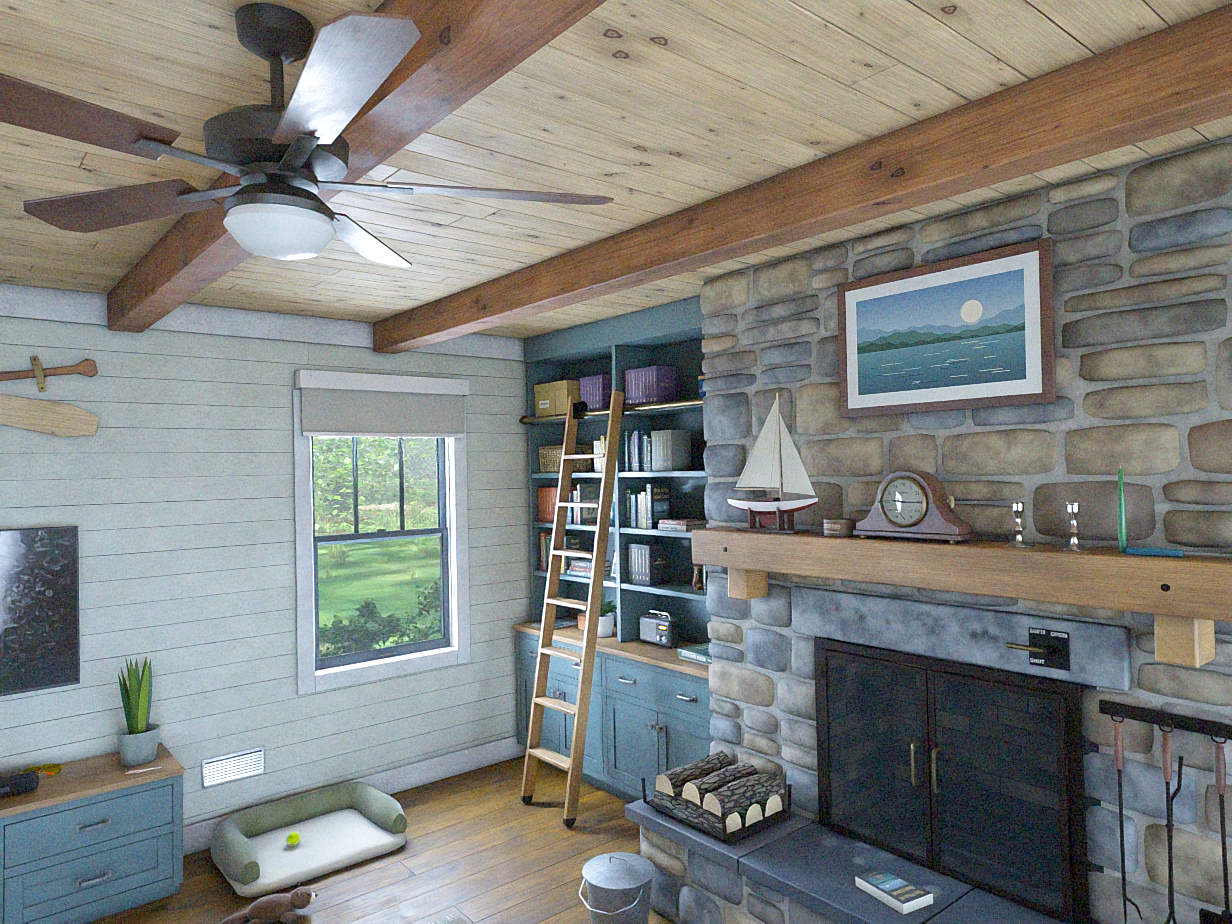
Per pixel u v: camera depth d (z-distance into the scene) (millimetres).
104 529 3875
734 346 3643
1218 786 2232
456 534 5037
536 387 5310
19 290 3674
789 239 2542
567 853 3961
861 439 3142
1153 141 2285
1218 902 2297
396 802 4192
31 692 3691
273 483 4366
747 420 3583
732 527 3587
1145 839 2437
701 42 1685
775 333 3434
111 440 3900
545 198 1719
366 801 4267
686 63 1769
